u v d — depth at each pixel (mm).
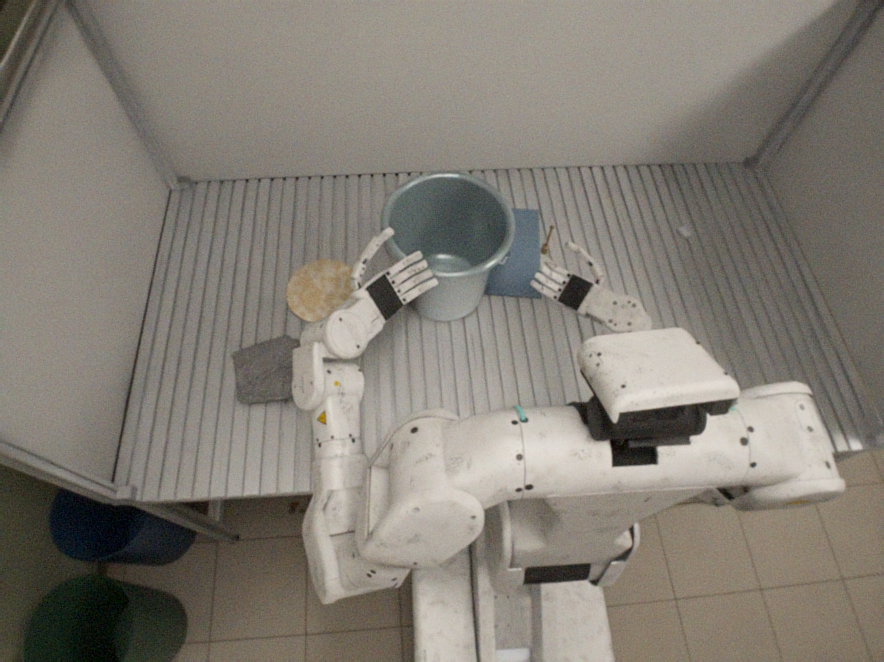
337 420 873
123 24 1135
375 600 1762
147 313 1350
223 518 1871
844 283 1353
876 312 1260
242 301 1372
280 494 1164
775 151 1573
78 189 1087
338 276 1405
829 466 622
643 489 603
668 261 1476
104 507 1693
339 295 1379
